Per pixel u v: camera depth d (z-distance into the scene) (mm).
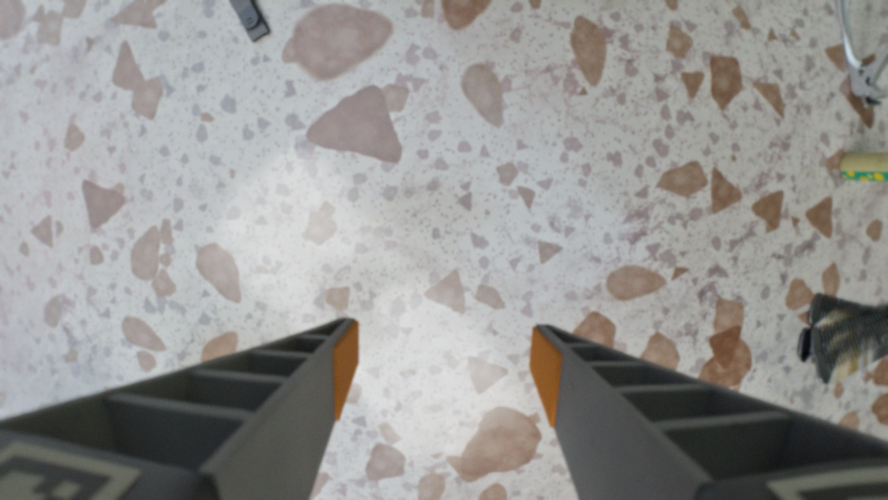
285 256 352
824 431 53
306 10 326
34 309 359
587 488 76
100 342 363
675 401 74
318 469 86
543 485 380
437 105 336
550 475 379
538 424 372
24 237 350
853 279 355
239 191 345
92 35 325
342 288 355
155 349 363
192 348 363
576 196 346
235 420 58
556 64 332
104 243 350
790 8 321
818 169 341
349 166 343
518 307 357
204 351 363
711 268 353
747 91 333
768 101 334
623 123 338
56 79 330
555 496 382
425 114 337
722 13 324
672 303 357
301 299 357
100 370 367
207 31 327
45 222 348
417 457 376
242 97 335
